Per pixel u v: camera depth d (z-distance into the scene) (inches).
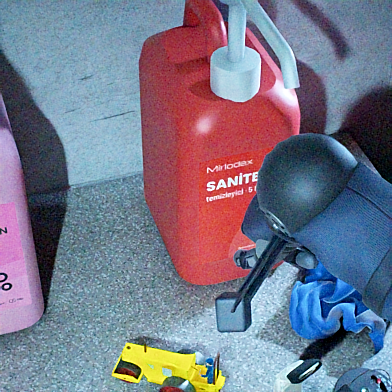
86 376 36.75
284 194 24.16
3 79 40.25
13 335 38.27
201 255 38.68
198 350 37.84
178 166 36.34
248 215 31.19
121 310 39.42
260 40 43.53
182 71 36.33
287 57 29.56
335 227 23.41
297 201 24.03
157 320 39.02
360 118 48.94
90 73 41.59
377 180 23.98
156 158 39.69
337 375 36.89
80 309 39.42
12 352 37.59
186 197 36.98
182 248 39.10
